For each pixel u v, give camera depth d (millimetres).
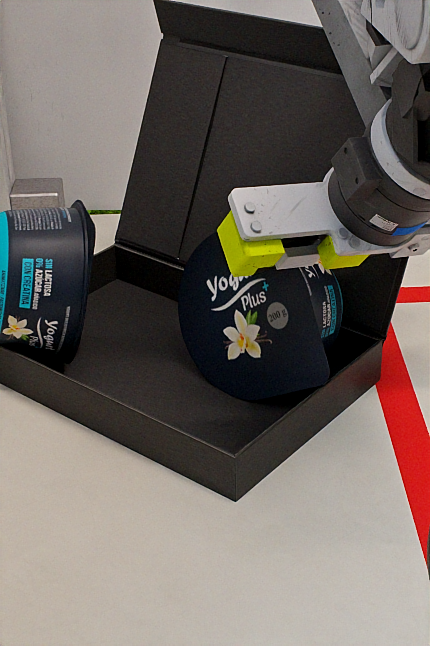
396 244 544
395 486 571
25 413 638
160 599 502
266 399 642
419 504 557
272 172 691
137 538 539
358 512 553
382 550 528
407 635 479
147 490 572
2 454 603
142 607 497
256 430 614
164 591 506
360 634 480
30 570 521
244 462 556
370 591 503
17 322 628
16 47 824
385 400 641
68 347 648
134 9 812
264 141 694
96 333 715
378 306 647
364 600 498
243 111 704
